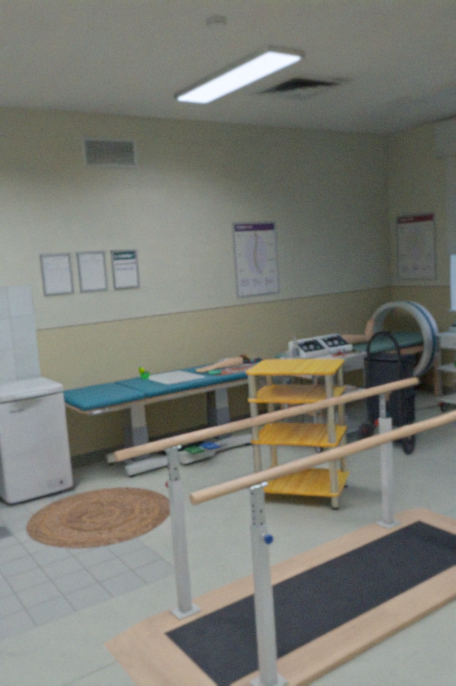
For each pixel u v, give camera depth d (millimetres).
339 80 4710
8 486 4507
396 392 5116
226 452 5492
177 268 5797
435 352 6645
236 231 6131
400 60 4359
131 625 2969
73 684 2578
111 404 4748
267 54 3889
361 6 3332
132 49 3753
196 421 6041
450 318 6821
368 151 7070
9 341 4983
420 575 3164
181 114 5519
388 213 7329
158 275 5692
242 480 2288
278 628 2800
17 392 4493
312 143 6599
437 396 6960
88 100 4838
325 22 3530
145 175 5545
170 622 2910
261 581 2357
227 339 6173
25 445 4552
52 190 5090
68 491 4806
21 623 3051
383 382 5174
